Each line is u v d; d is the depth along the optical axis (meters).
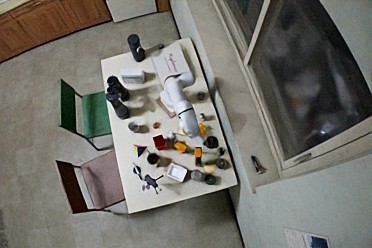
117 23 2.965
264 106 1.386
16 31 2.424
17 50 2.712
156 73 1.900
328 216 0.596
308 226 0.736
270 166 1.363
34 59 2.850
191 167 1.680
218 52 1.590
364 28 0.331
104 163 1.956
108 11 2.767
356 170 0.449
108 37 2.901
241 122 1.444
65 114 1.759
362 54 0.358
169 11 3.002
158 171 1.675
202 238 2.206
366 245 0.426
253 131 1.427
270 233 1.204
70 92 1.901
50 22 2.535
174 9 2.665
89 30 2.948
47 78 2.753
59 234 2.209
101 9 2.650
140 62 1.933
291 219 0.881
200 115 1.702
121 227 2.244
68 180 1.634
